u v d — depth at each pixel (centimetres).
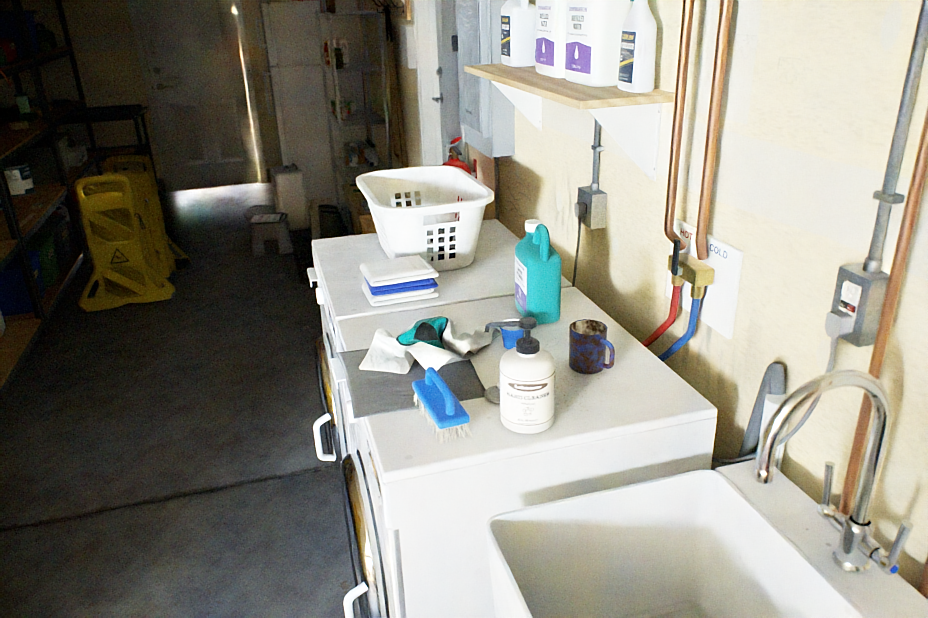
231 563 239.9
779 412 98.6
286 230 523.0
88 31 633.5
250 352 380.8
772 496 130.6
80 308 443.0
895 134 107.5
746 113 142.6
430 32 400.4
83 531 257.1
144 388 349.5
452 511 134.3
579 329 160.5
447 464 130.0
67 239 497.3
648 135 174.8
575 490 140.8
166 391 346.1
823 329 130.6
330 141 579.4
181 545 248.7
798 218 132.7
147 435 311.8
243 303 441.8
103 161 675.3
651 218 183.4
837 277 119.3
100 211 427.6
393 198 246.8
